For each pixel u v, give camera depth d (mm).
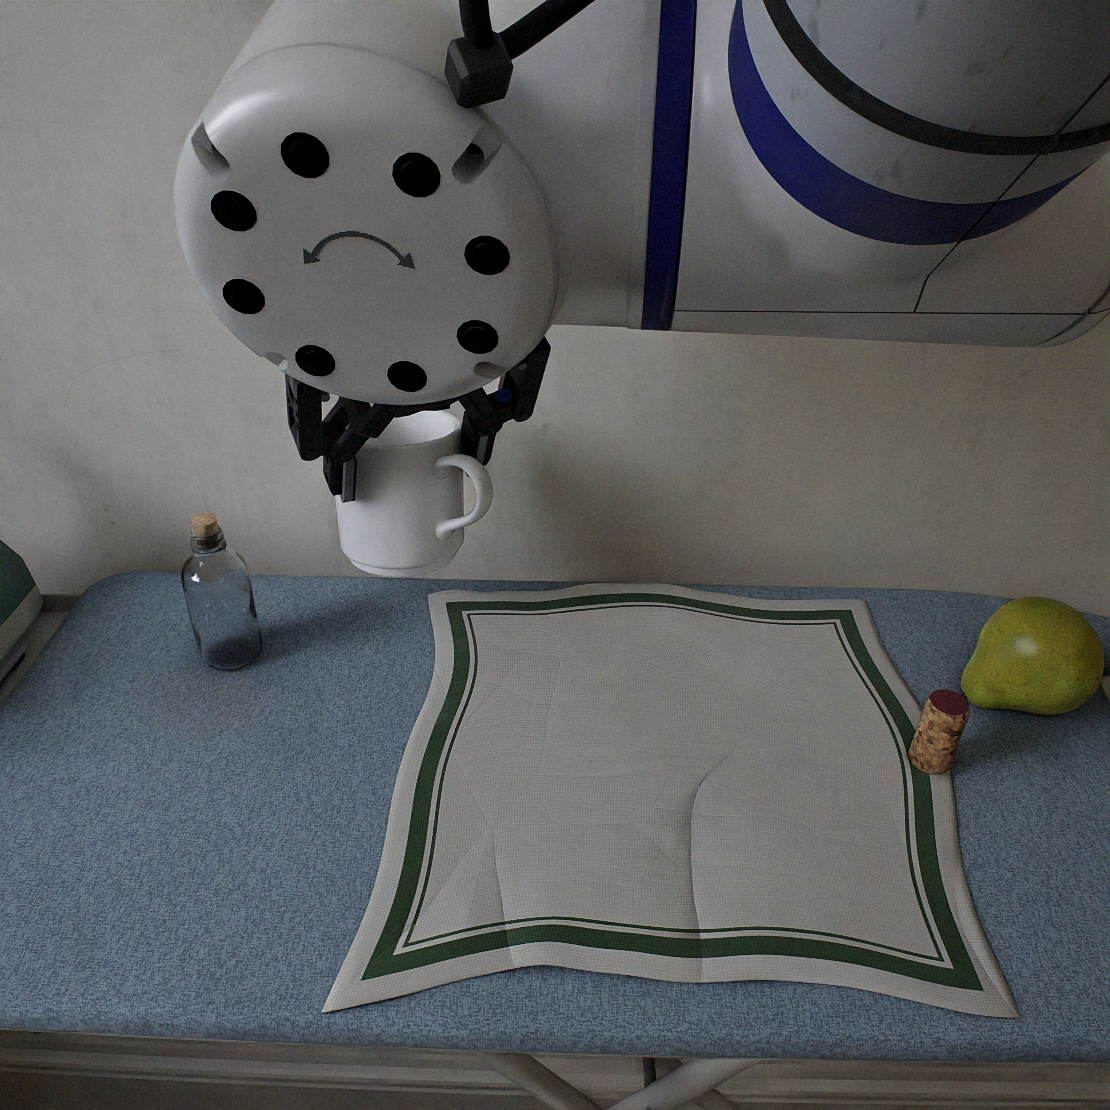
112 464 692
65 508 714
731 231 237
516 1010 417
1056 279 237
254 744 550
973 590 731
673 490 691
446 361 259
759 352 632
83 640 628
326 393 477
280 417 668
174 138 569
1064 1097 1090
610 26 227
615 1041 412
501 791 522
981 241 217
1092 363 629
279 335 257
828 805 515
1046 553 711
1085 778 532
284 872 477
